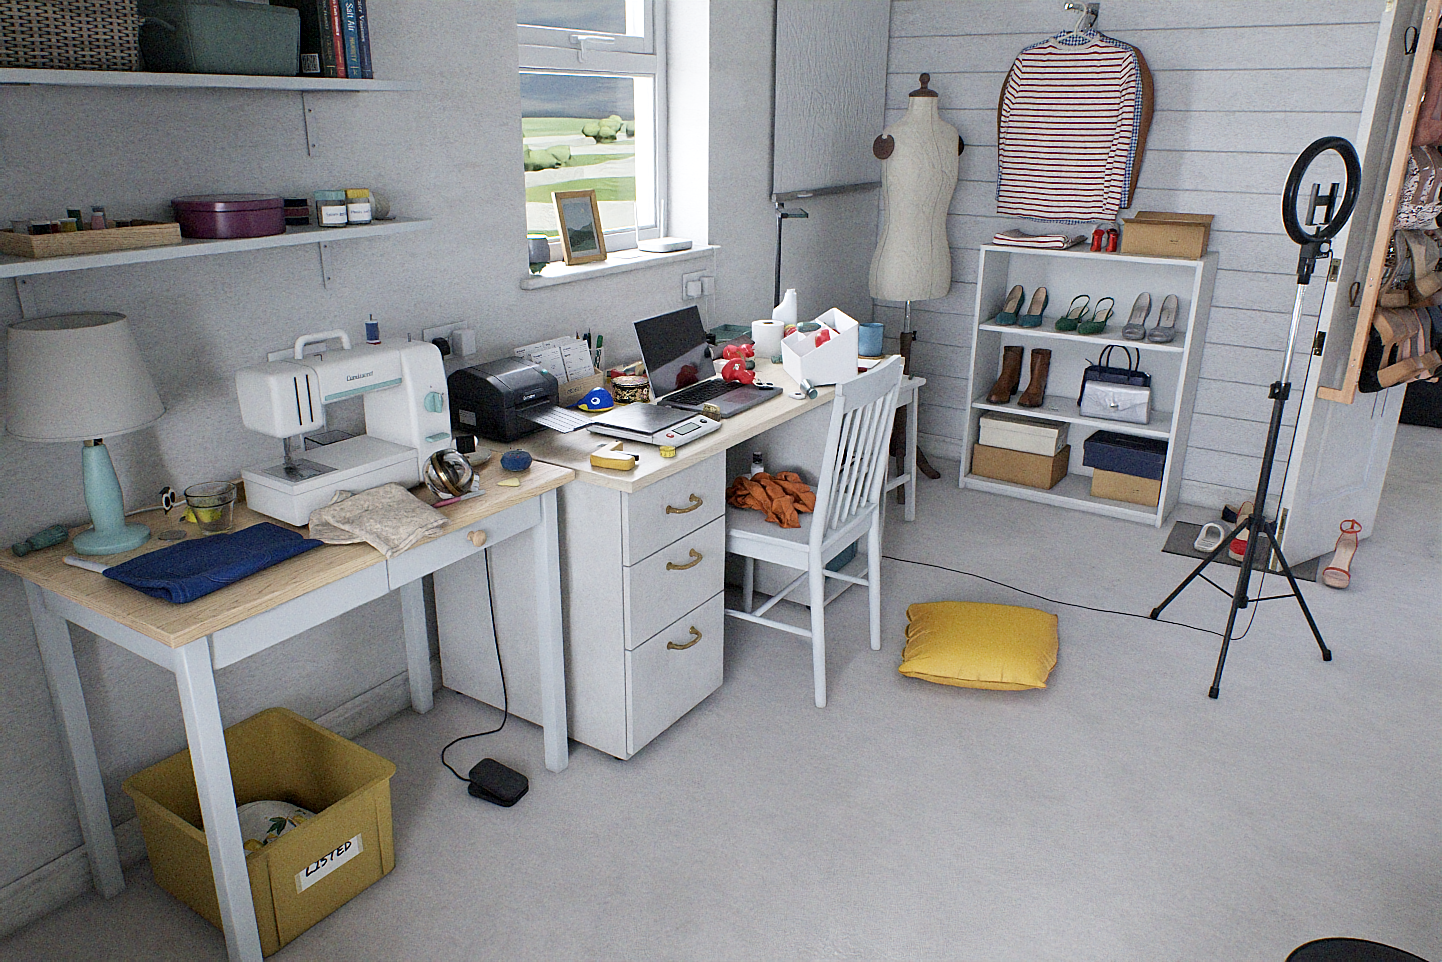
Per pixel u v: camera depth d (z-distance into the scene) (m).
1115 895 2.120
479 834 2.284
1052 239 3.919
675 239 3.469
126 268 1.957
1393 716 2.756
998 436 4.310
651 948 1.978
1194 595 3.436
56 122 1.810
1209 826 2.327
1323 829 2.320
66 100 1.817
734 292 3.757
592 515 2.344
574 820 2.331
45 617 1.880
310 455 2.079
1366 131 3.112
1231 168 3.837
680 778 2.480
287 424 1.901
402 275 2.499
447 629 2.752
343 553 1.845
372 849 2.107
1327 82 3.606
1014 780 2.482
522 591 2.546
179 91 1.976
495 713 2.739
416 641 2.662
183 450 2.120
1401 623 3.258
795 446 3.160
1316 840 2.285
